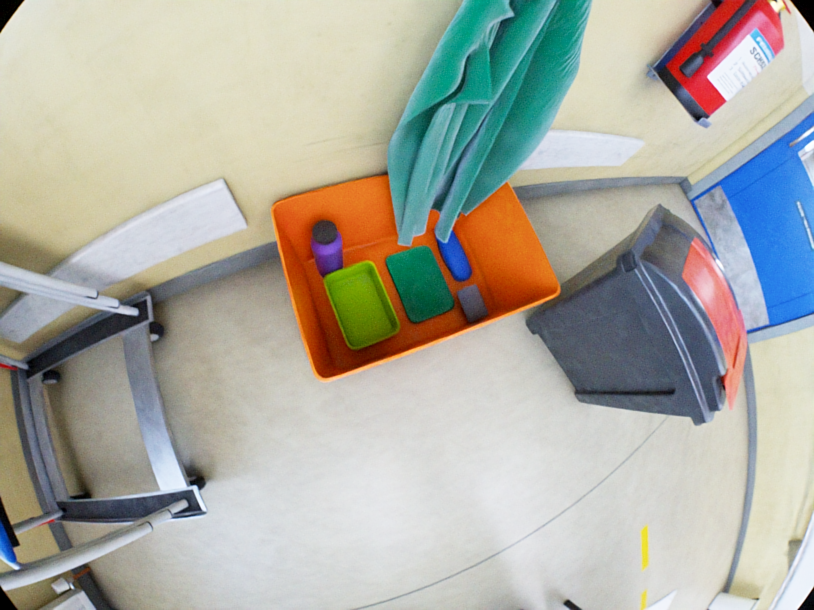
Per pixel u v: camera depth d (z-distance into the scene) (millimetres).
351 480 644
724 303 367
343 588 555
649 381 511
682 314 362
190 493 437
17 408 348
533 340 816
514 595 610
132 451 531
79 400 510
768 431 826
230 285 701
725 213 1053
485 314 746
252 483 594
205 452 587
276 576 531
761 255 864
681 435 856
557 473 733
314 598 530
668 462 814
